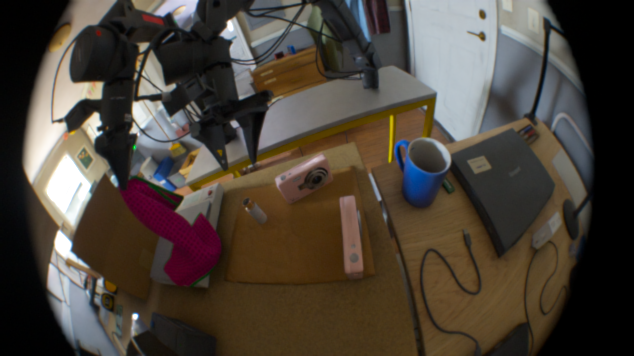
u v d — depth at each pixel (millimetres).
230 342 177
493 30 341
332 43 1264
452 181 275
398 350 124
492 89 560
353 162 340
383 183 333
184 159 2105
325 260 235
